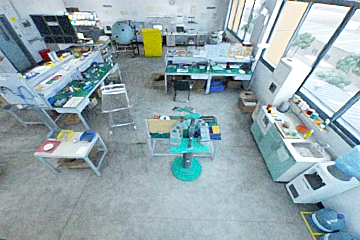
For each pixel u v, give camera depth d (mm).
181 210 2368
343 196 2060
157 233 2138
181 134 2487
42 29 6674
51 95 3463
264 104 3538
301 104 2723
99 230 2158
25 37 6236
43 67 3418
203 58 4529
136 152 3212
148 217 2290
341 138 2115
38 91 2953
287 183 2710
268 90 3356
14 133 3593
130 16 8531
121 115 3785
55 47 7746
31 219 2252
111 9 8313
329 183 1882
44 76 3392
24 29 6181
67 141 2546
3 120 3946
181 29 8856
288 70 2740
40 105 2985
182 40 9392
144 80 5711
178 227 2195
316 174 2197
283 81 2869
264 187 2653
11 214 2297
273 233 2147
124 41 7090
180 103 4586
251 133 3658
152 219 2270
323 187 1962
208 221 2256
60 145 2479
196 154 3186
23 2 6078
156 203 2444
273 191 2600
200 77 4555
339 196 2111
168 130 2462
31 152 3179
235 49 4502
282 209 2385
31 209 2355
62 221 2237
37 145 3323
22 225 2191
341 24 2163
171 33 8529
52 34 6808
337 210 2129
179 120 2284
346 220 2002
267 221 2259
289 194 2562
